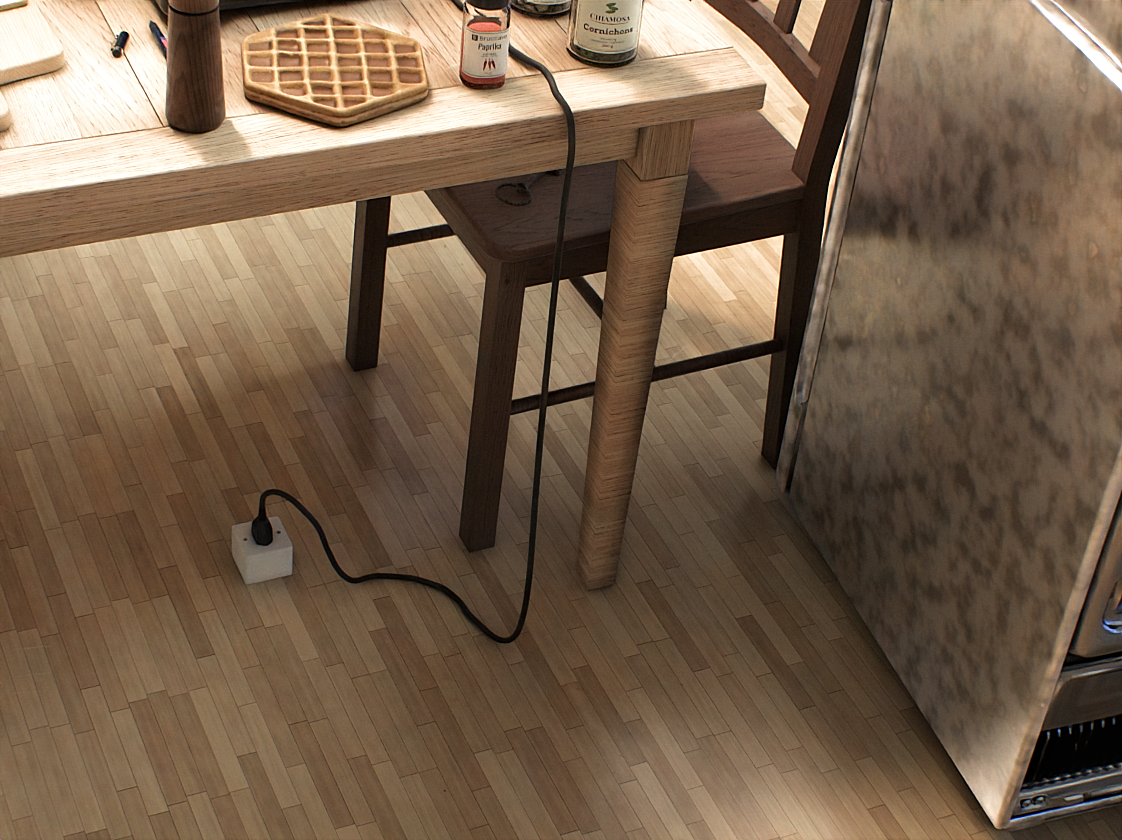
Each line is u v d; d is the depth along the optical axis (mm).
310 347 2949
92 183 1888
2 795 2282
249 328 2970
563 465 2798
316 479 2732
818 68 2511
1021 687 2221
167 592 2547
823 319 2578
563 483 2770
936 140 2231
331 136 1983
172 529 2634
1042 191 2051
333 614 2543
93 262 3060
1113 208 1942
